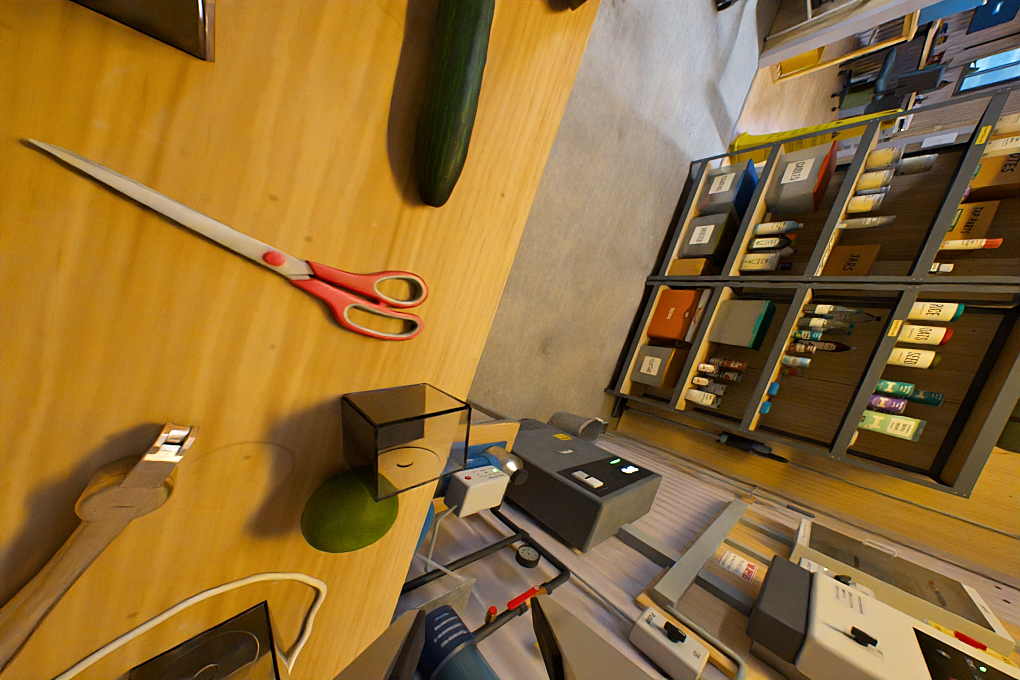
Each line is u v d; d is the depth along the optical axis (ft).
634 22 5.037
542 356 5.986
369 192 0.754
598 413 8.179
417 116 0.774
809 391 6.460
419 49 0.735
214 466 0.712
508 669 2.098
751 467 6.884
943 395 4.982
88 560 0.536
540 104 0.991
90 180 0.497
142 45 0.492
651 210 6.992
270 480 0.797
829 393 6.255
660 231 7.524
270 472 0.792
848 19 7.086
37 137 0.458
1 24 0.418
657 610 2.737
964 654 2.346
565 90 1.038
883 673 2.041
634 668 0.178
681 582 3.003
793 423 6.542
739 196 6.983
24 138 0.451
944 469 5.098
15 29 0.425
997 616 3.733
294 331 0.737
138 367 0.590
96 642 0.667
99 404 0.572
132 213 0.533
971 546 4.888
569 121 4.763
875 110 15.936
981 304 5.166
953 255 5.500
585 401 7.555
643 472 4.381
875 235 6.200
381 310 0.818
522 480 3.400
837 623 2.414
